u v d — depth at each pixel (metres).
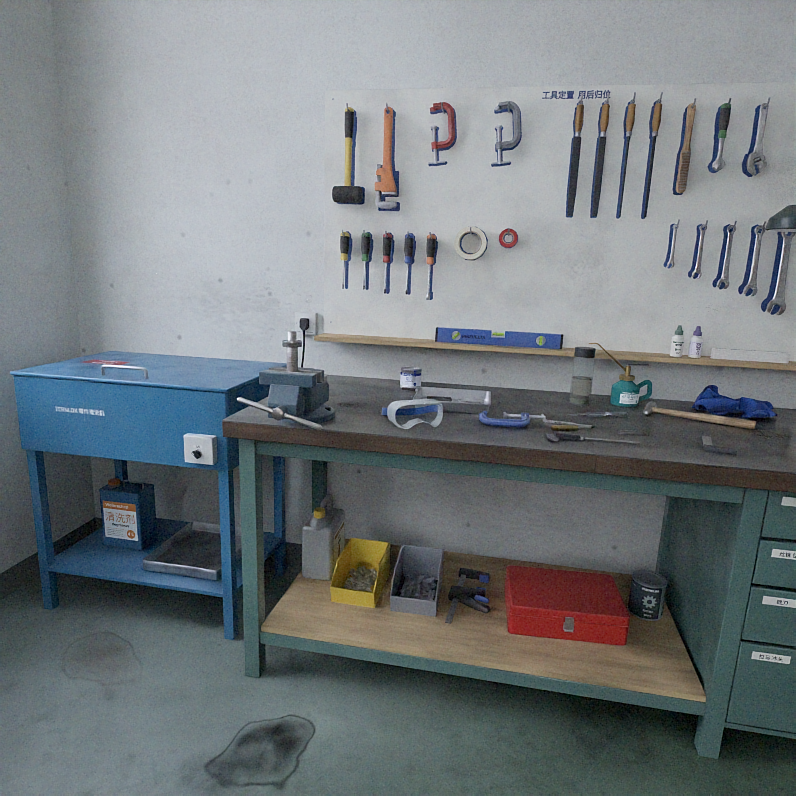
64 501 2.512
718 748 1.602
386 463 1.625
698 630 1.749
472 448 1.510
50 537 2.131
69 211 2.409
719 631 1.542
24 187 2.187
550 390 2.183
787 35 1.809
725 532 1.600
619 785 1.517
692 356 1.980
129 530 2.261
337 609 1.931
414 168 2.089
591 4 1.893
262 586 1.819
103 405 1.921
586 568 2.303
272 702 1.758
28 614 2.138
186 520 2.619
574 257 2.048
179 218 2.323
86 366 2.092
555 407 1.923
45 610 2.166
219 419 1.849
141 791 1.451
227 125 2.207
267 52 2.122
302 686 1.829
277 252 2.274
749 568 1.482
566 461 1.470
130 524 2.254
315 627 1.832
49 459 2.411
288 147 2.180
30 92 2.179
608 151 1.957
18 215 2.170
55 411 1.963
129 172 2.323
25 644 1.975
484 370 2.215
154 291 2.411
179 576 2.100
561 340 2.058
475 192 2.067
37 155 2.233
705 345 2.026
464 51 1.995
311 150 2.166
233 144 2.218
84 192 2.378
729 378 2.052
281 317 2.328
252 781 1.491
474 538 2.368
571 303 2.083
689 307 2.010
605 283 2.047
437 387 2.167
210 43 2.155
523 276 2.095
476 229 2.052
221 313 2.374
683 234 1.966
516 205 2.049
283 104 2.150
